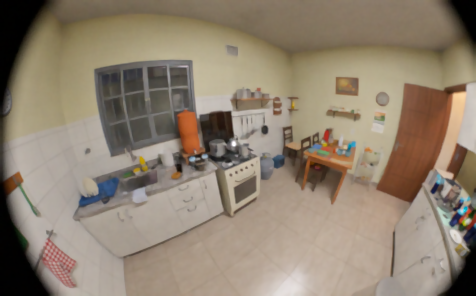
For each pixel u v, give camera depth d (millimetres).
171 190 1011
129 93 931
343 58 1693
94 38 421
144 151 1175
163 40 955
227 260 993
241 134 2129
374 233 914
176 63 1178
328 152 1597
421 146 853
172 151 1421
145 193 818
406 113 1007
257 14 1107
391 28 573
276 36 1705
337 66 1849
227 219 1548
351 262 724
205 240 1215
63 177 352
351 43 1385
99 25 391
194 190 1184
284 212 1618
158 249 978
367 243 841
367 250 763
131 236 747
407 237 455
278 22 1269
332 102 2186
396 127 1279
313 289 604
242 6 943
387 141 1463
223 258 1013
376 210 1224
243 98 1693
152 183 1195
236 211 1555
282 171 2677
